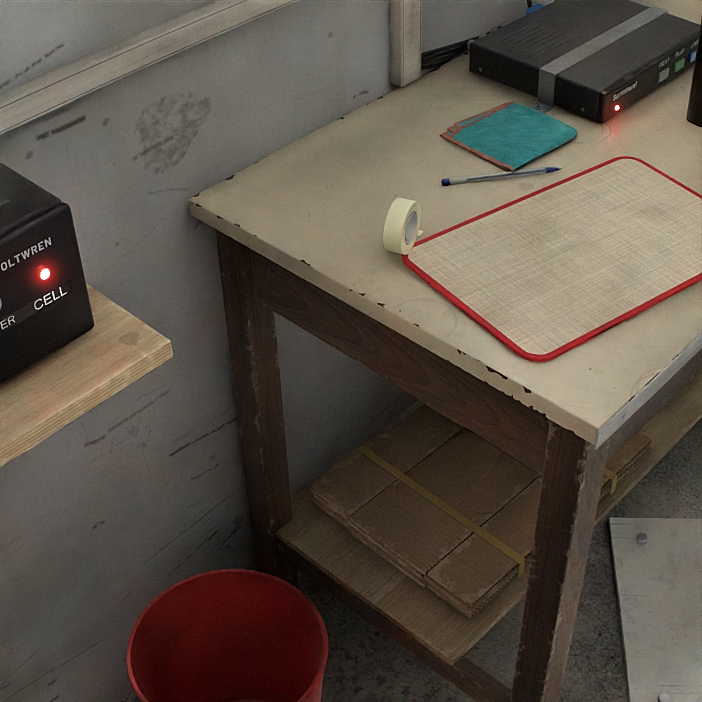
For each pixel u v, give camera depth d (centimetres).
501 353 104.6
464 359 105.2
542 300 109.6
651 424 173.2
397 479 162.2
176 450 146.1
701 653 164.1
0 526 127.9
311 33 129.7
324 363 162.3
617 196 123.3
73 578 141.9
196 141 124.1
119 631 154.4
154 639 145.0
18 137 106.2
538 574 117.1
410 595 150.1
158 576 155.5
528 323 107.0
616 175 126.6
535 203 122.5
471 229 119.0
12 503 127.8
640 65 138.7
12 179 85.6
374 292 112.0
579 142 133.2
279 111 131.8
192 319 137.0
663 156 130.6
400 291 112.0
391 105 141.0
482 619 146.7
